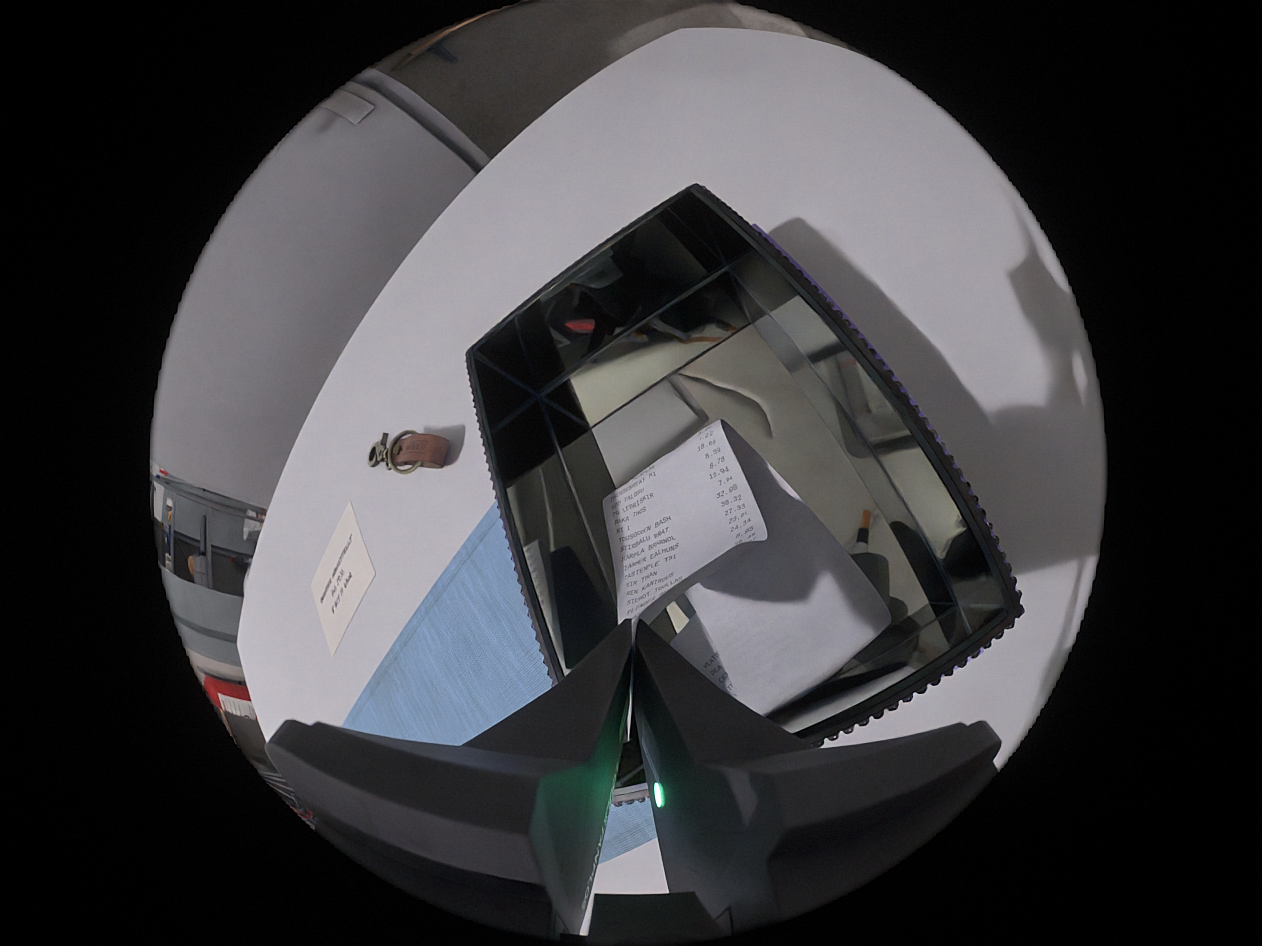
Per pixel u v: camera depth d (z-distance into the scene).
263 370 0.582
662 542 0.158
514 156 0.422
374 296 0.637
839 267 0.198
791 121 0.241
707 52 0.332
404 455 0.296
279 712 0.403
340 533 0.365
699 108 0.293
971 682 0.121
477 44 0.518
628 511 0.171
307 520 0.421
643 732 0.075
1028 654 0.108
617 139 0.330
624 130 0.331
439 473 0.304
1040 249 0.128
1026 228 0.134
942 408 0.158
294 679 0.377
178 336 0.362
